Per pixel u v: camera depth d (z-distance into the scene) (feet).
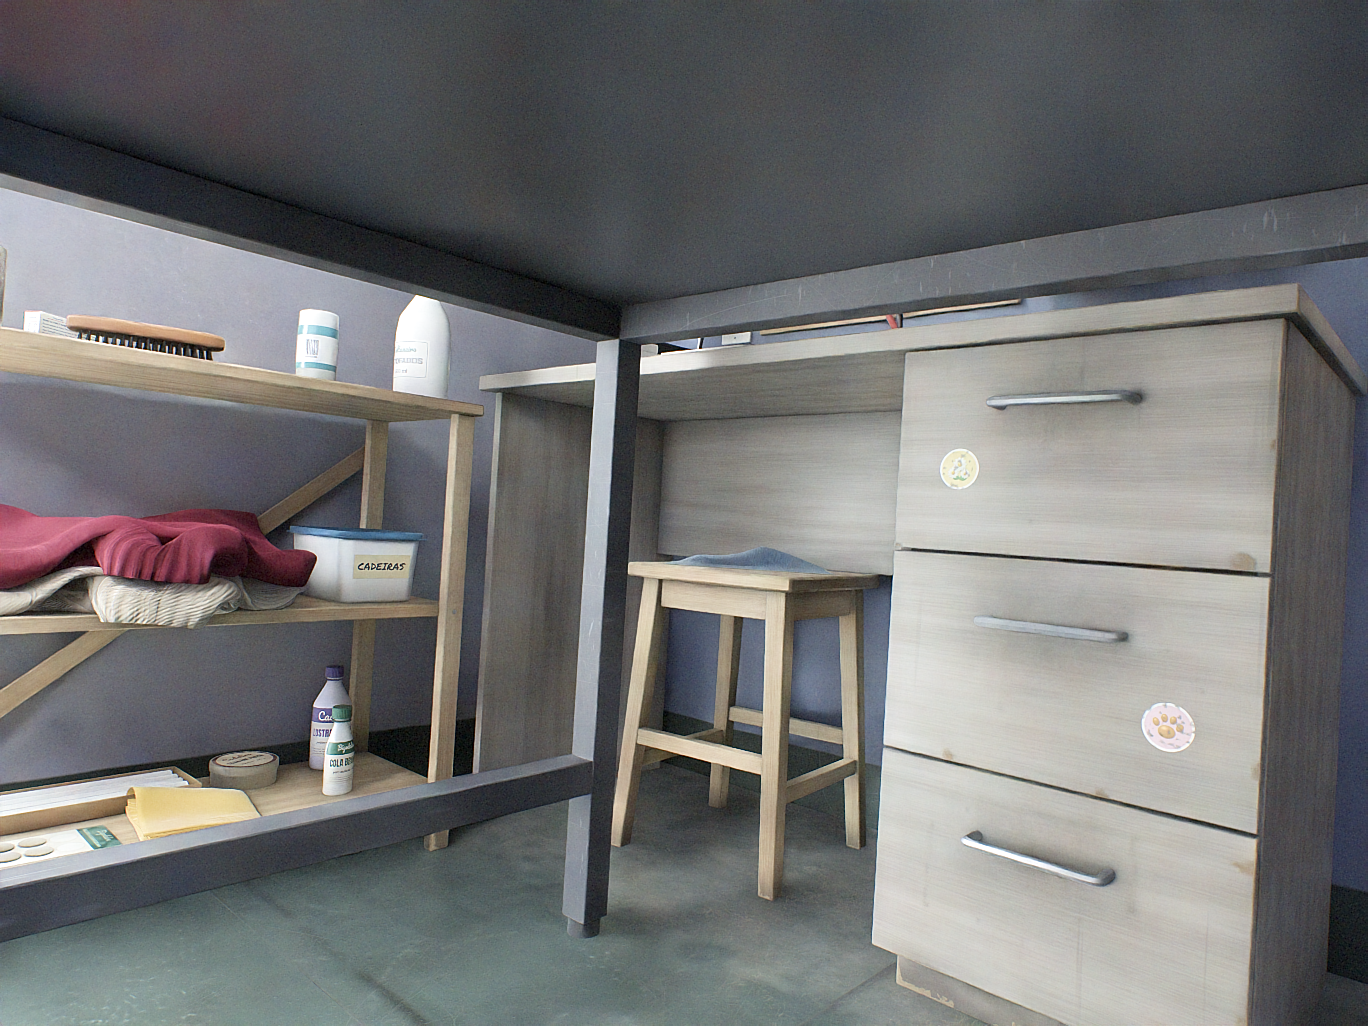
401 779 4.585
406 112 1.947
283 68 1.781
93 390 4.158
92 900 2.291
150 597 3.356
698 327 3.324
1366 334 3.725
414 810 2.983
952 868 3.071
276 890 3.874
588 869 3.586
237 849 2.557
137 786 4.012
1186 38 1.488
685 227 2.595
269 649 4.795
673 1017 3.070
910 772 3.195
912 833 3.178
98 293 4.159
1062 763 2.842
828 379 4.010
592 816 3.592
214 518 4.294
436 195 2.454
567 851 3.660
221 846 2.524
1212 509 2.593
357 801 2.926
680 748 4.463
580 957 3.448
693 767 6.115
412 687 5.433
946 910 3.078
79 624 3.349
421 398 4.259
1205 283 4.141
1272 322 2.515
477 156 2.166
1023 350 2.994
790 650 4.219
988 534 3.044
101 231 4.159
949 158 2.014
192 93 1.917
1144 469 2.722
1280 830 2.714
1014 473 2.994
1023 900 2.903
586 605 3.657
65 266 4.061
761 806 4.149
